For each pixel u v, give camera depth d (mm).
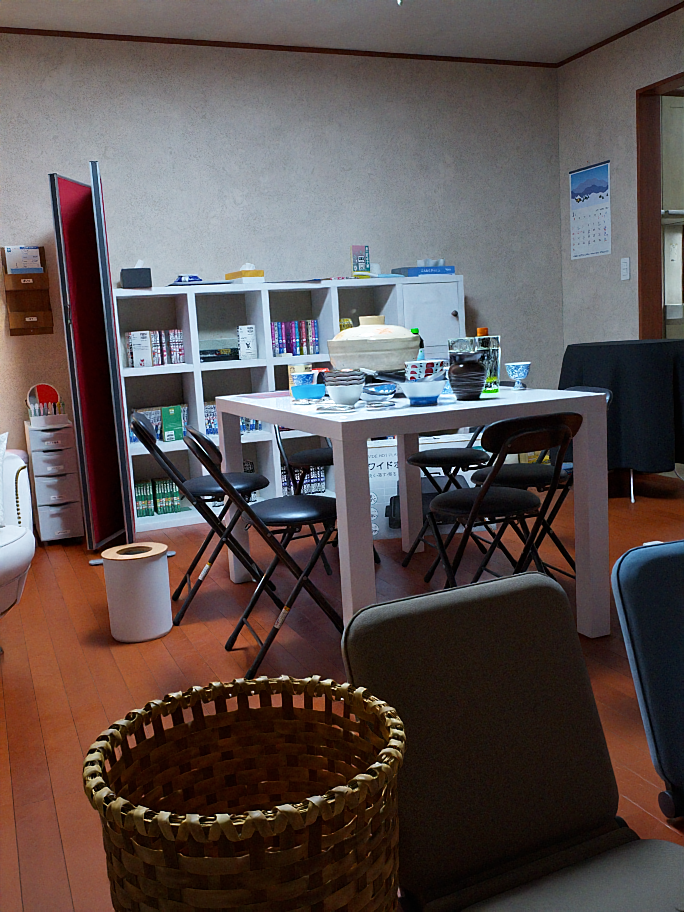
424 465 3143
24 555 2533
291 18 4219
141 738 1271
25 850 1640
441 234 5091
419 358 3267
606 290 5078
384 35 4551
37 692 2383
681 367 4241
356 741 1298
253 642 2665
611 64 4836
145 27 4219
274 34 4431
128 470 3824
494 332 5298
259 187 4651
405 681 1400
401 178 4956
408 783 1360
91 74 4273
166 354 4546
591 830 1471
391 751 1080
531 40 4784
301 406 2623
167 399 4573
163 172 4454
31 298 4270
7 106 4147
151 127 4407
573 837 1454
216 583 3322
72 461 4082
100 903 1472
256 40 4505
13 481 2727
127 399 4495
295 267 4775
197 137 4499
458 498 2386
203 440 2260
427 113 4974
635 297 4865
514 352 5368
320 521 2346
